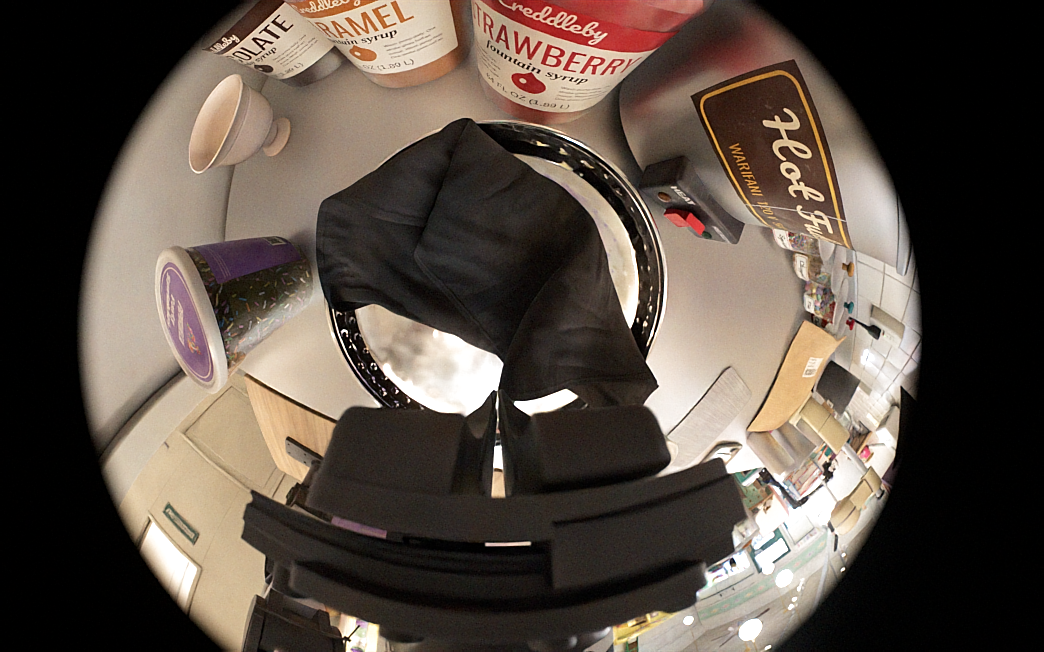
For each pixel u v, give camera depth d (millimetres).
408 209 145
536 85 87
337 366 228
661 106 82
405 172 124
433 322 198
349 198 116
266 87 81
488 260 183
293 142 125
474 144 120
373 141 139
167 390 91
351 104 119
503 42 58
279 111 103
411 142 124
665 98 75
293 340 212
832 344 170
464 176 131
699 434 319
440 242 165
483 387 243
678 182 102
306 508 243
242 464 613
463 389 243
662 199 129
